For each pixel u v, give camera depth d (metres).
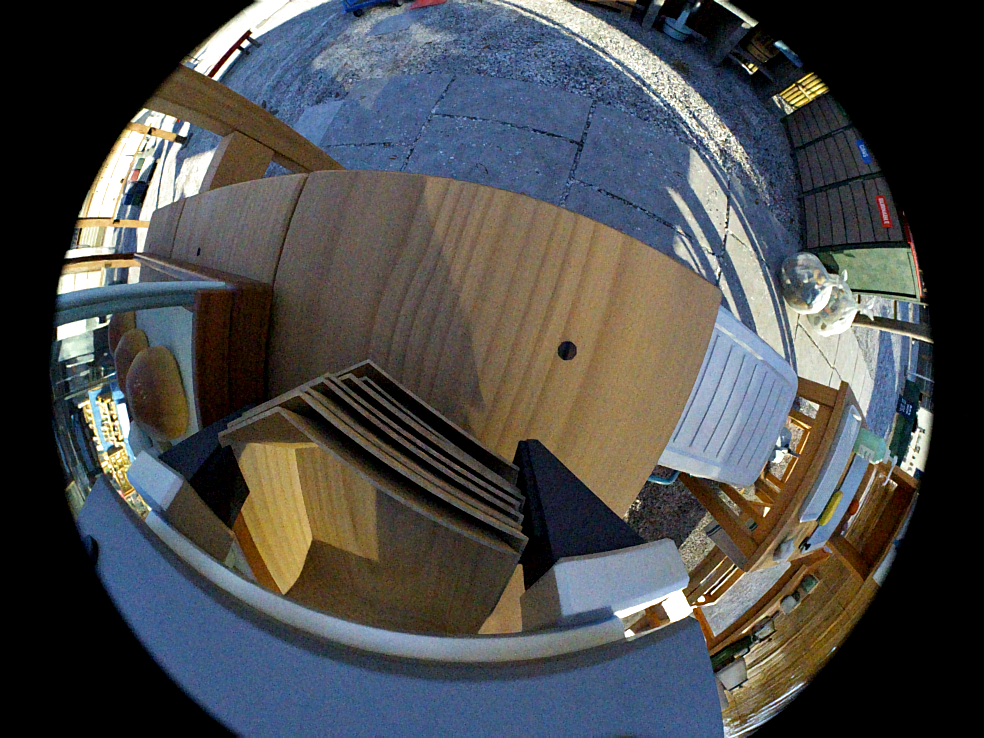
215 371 0.052
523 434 0.083
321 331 0.081
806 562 0.292
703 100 0.536
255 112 0.108
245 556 0.067
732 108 0.494
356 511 0.064
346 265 0.075
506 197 0.068
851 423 0.170
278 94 0.646
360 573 0.073
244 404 0.073
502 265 0.072
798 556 0.267
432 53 0.618
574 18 0.444
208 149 0.723
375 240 0.073
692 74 0.473
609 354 0.075
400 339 0.079
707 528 0.540
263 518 0.054
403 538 0.065
